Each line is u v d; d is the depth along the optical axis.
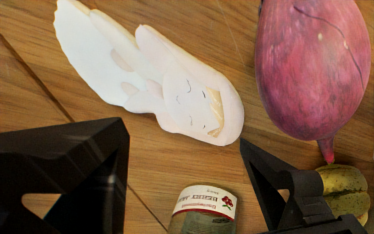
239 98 0.126
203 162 0.173
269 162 0.091
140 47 0.094
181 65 0.103
